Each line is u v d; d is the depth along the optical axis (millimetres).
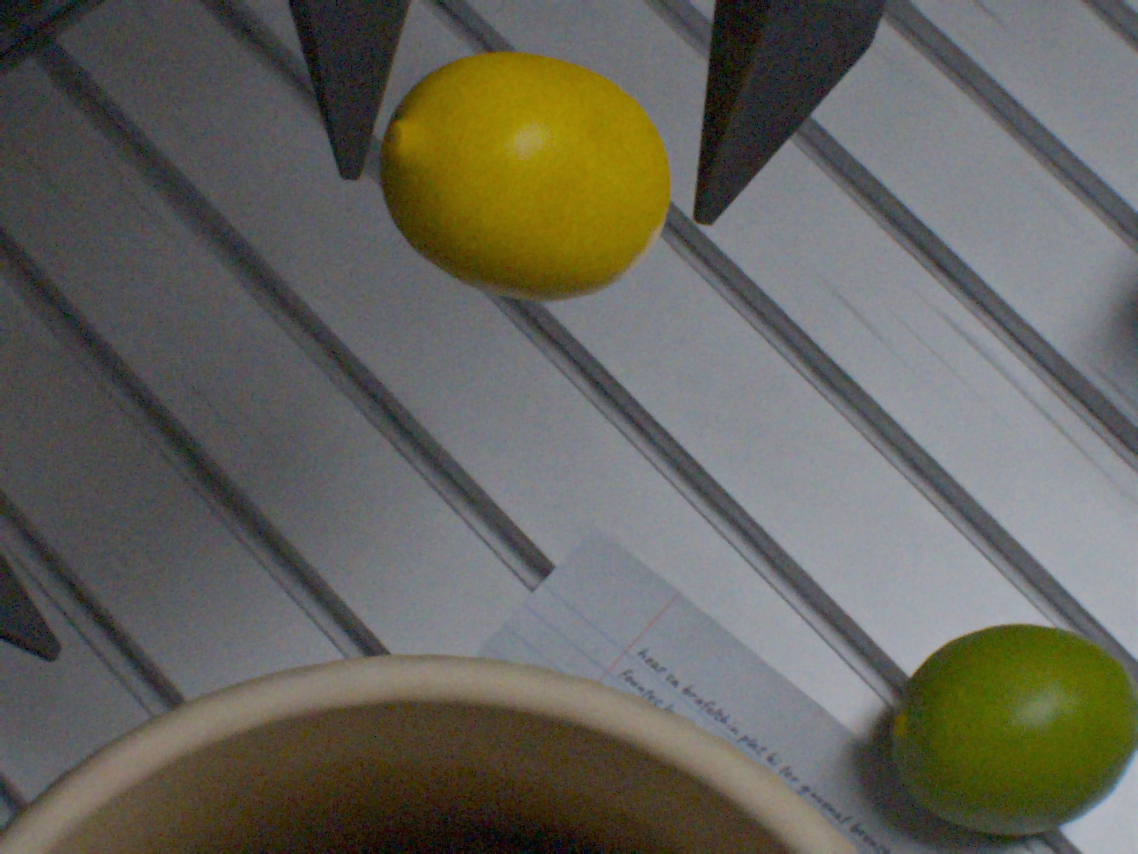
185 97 898
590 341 866
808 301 873
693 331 868
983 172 891
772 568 851
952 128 897
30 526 842
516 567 850
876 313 871
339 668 567
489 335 867
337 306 870
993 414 858
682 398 859
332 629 842
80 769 559
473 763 621
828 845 553
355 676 565
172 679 823
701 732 565
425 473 862
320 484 847
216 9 925
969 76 913
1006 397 861
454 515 844
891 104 900
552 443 853
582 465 850
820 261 878
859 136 896
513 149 594
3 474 847
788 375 863
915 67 906
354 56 590
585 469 850
